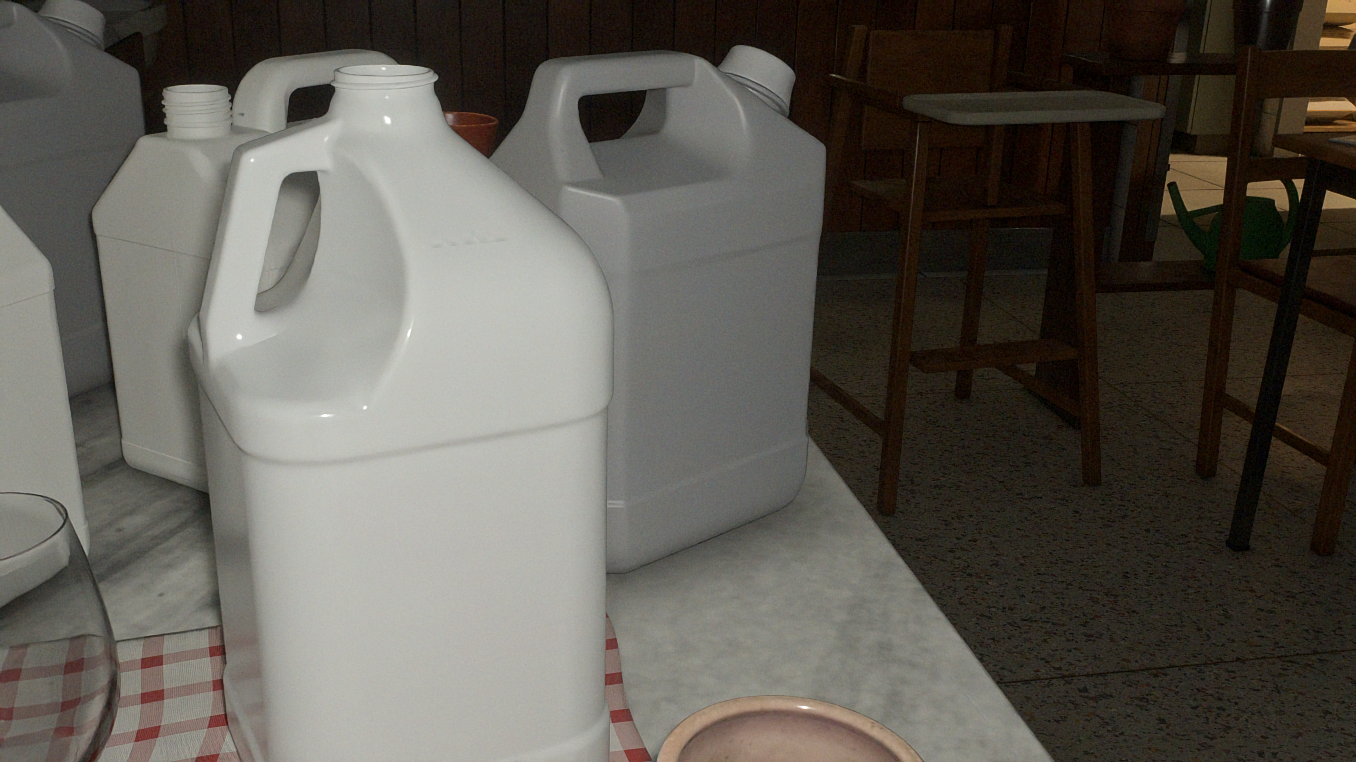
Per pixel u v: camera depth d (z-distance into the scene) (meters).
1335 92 2.631
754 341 0.718
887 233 4.133
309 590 0.449
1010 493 2.647
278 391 0.433
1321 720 1.933
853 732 0.464
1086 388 2.636
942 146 2.763
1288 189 3.045
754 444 0.743
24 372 0.657
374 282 0.453
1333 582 2.331
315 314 0.467
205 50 3.566
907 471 2.736
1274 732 1.902
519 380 0.455
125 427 0.814
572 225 0.630
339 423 0.429
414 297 0.433
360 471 0.440
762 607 0.695
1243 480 2.399
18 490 0.665
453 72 3.713
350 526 0.444
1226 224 2.623
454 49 3.692
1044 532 2.487
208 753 0.565
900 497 2.616
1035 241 4.244
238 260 0.456
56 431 0.682
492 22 3.687
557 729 0.514
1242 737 1.888
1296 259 2.237
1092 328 2.610
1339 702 1.978
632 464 0.679
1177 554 2.417
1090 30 4.040
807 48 3.887
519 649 0.493
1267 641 2.137
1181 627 2.172
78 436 0.884
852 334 3.586
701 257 0.670
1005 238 4.219
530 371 0.456
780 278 0.718
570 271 0.460
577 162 0.635
